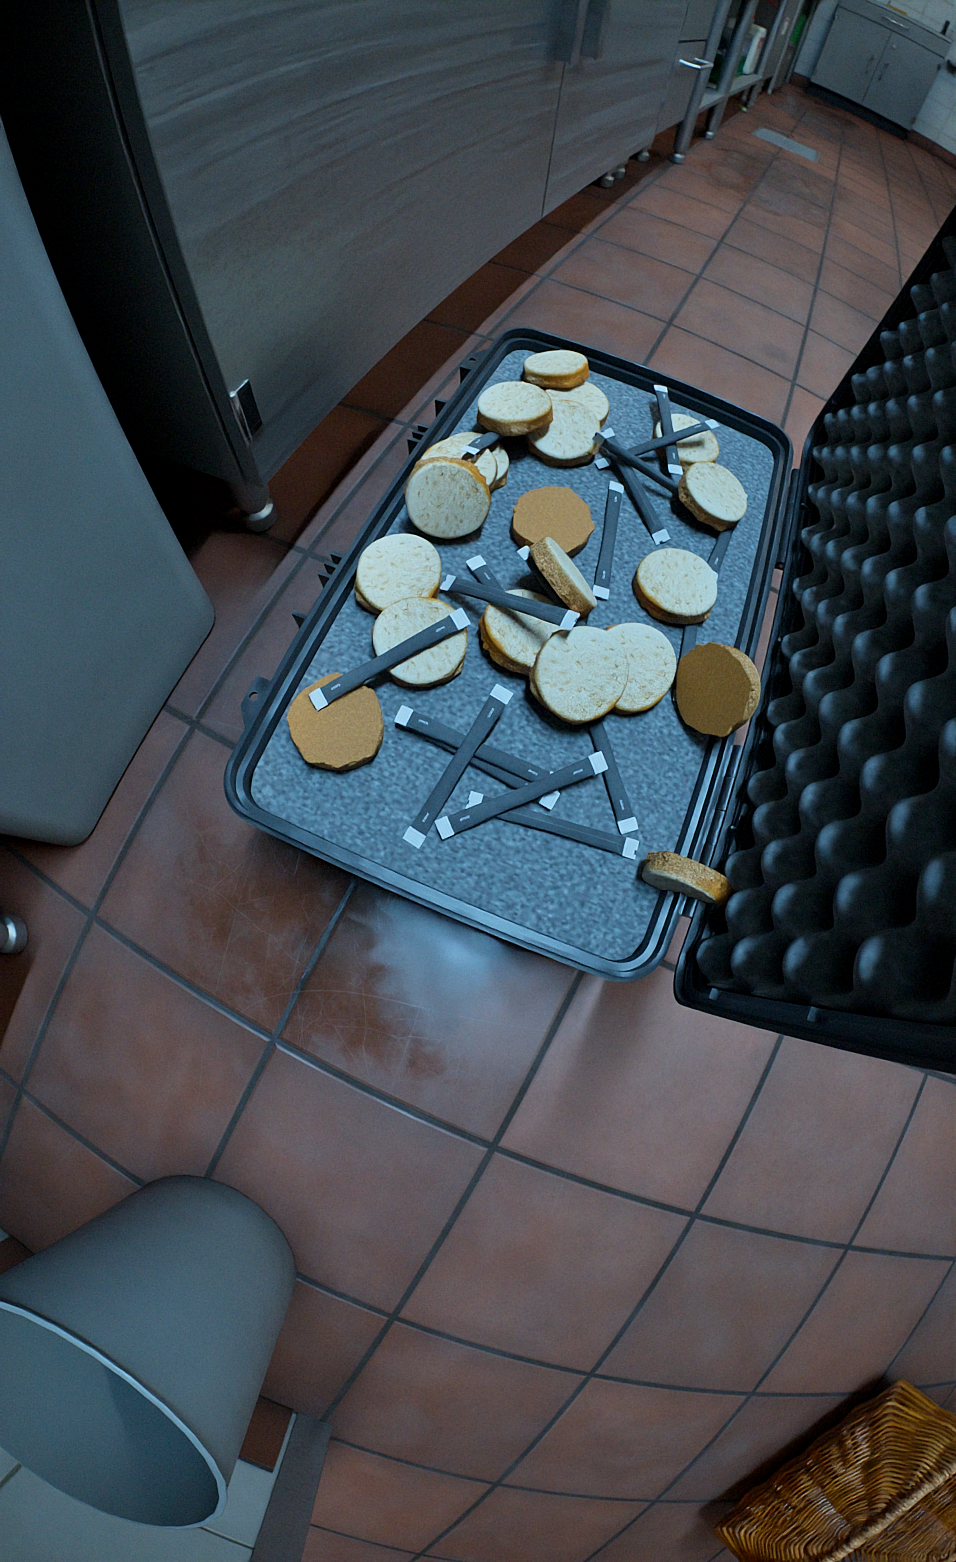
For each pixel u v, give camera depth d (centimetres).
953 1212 41.6
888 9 89.8
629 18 37.3
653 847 38.0
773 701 36.7
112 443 30.1
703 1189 42.9
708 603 40.7
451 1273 39.7
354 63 20.8
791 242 87.1
